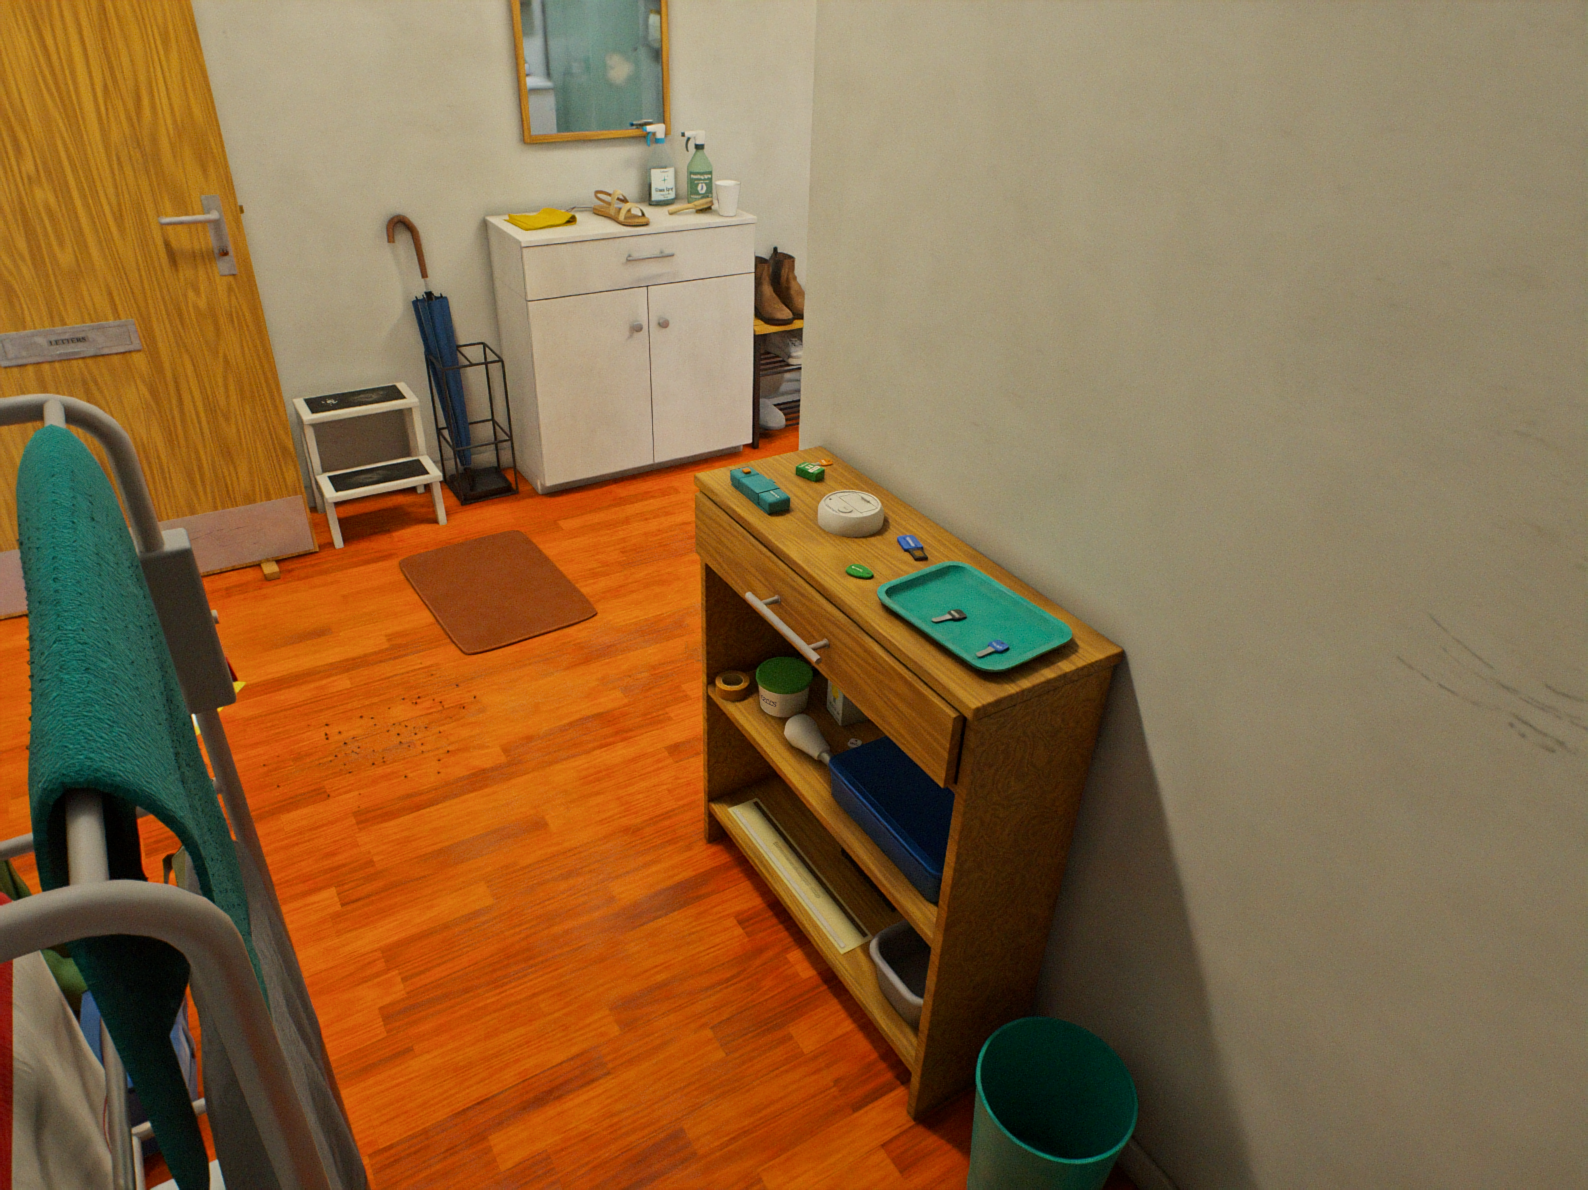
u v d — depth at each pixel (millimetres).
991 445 1521
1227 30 1056
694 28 3407
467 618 2929
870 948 1772
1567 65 825
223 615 2916
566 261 3197
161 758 537
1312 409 1082
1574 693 937
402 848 2207
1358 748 1136
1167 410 1238
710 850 2232
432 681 2695
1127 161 1198
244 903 812
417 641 2843
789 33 3581
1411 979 1152
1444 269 939
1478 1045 1104
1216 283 1140
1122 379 1284
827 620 1510
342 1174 963
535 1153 1668
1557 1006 1021
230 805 1098
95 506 720
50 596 587
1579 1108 1028
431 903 2086
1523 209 875
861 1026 1883
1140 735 1413
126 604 645
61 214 2507
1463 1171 1158
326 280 3182
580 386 3415
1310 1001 1280
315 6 2850
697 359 3598
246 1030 487
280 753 2444
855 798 1687
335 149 3033
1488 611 982
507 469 3760
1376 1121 1241
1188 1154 1547
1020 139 1326
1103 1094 1572
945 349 1555
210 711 1038
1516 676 976
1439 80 904
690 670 2774
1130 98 1173
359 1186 1007
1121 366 1280
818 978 1967
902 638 1398
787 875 2016
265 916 999
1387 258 979
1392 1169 1239
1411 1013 1163
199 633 990
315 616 2928
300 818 2270
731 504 1710
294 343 3217
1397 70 931
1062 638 1379
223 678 1023
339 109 2992
